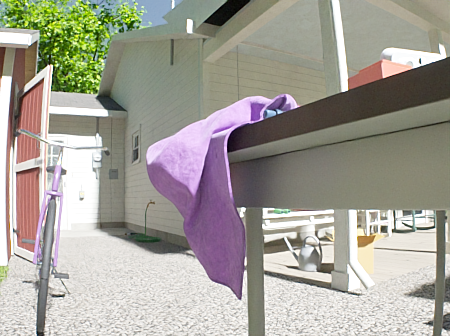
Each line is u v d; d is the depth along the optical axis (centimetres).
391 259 311.5
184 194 38.3
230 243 34.3
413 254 325.4
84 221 743.7
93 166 754.1
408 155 22.2
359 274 207.2
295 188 32.6
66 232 658.9
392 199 23.2
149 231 606.8
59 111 694.1
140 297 220.0
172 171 37.2
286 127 25.6
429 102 15.7
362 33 386.4
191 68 452.0
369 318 164.8
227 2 421.7
